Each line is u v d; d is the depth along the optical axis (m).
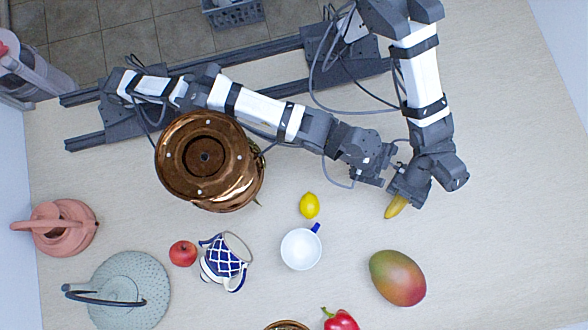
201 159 0.666
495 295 0.911
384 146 0.809
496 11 1.073
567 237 0.933
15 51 1.432
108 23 2.105
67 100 1.037
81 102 1.054
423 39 0.613
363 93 1.037
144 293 0.878
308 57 1.017
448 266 0.930
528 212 0.950
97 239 0.982
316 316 0.918
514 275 0.919
